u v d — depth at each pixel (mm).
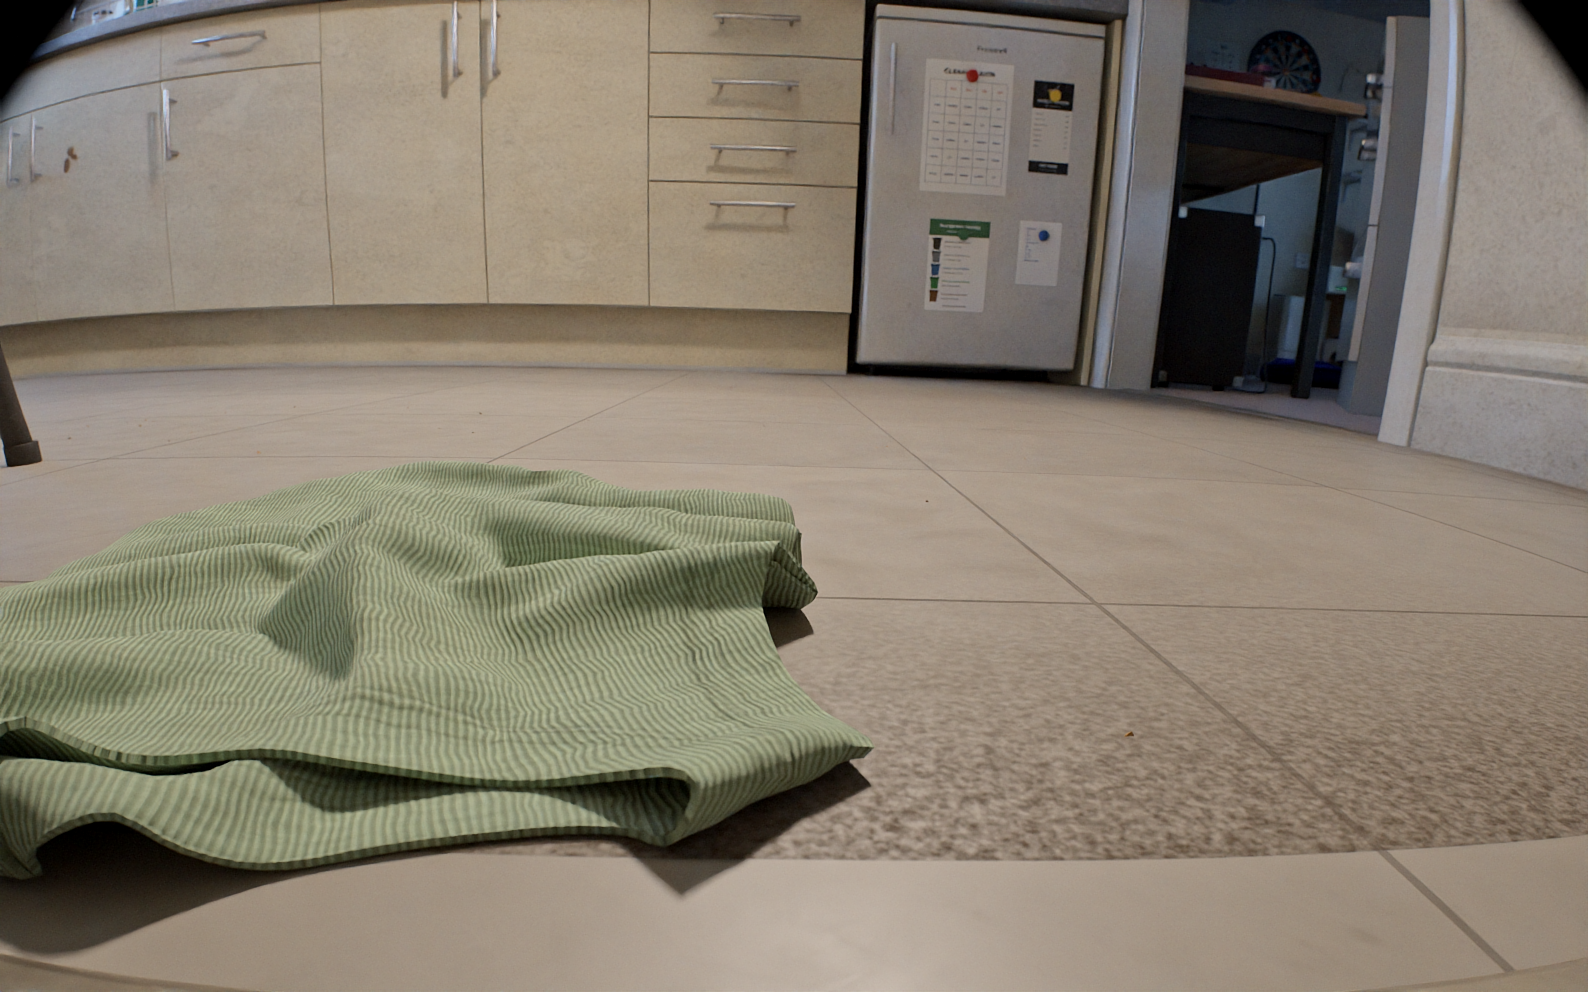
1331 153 1970
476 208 1892
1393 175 1465
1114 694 211
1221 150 2078
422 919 121
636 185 1891
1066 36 1791
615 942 119
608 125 1845
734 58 1807
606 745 164
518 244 1923
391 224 1894
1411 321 956
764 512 314
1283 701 209
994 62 1807
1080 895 132
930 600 283
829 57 1814
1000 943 121
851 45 1805
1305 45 4113
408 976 109
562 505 271
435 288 1947
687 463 565
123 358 2019
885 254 1941
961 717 195
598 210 1906
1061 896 132
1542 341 771
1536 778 168
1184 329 2168
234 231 1877
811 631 249
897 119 1844
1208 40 4136
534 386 1302
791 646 236
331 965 110
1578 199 695
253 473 489
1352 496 551
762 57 1808
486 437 669
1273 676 226
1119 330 1927
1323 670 231
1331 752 182
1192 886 135
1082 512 444
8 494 426
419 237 1907
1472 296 868
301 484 333
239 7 1684
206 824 124
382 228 1896
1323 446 891
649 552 233
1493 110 797
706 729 170
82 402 1064
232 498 415
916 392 1467
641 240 1931
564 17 1763
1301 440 943
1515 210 789
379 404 955
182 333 2008
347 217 1883
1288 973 114
